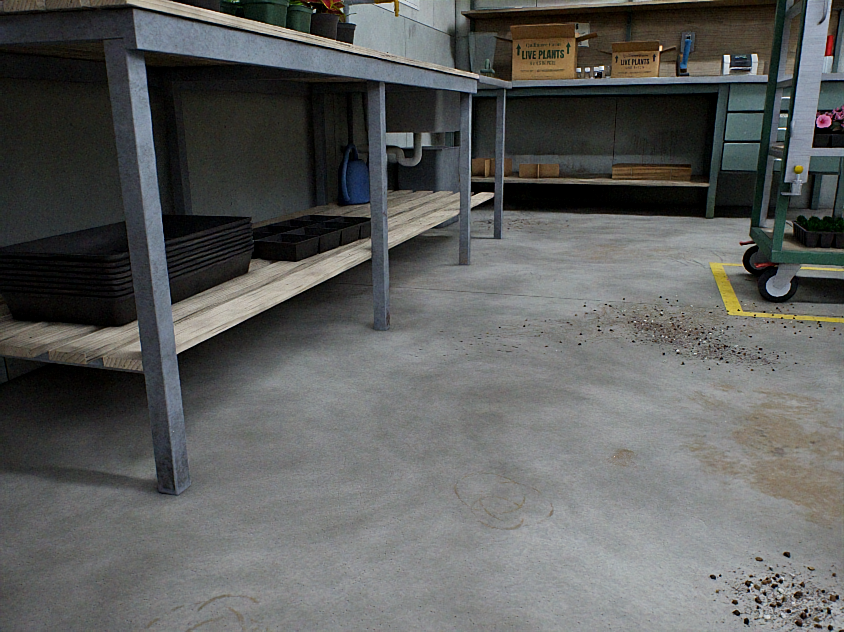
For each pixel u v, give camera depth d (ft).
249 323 7.326
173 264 4.823
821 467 4.238
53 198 6.035
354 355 6.310
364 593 3.143
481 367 5.982
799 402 5.202
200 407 5.192
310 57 4.950
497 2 16.938
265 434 4.739
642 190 17.063
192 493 3.996
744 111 13.871
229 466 4.305
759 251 9.247
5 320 4.719
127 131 3.440
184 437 3.989
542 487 4.033
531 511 3.788
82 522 3.716
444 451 4.478
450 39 17.071
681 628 2.914
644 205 16.852
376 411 5.098
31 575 3.285
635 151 16.879
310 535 3.584
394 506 3.847
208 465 4.319
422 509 3.815
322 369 5.962
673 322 7.249
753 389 5.456
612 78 14.294
